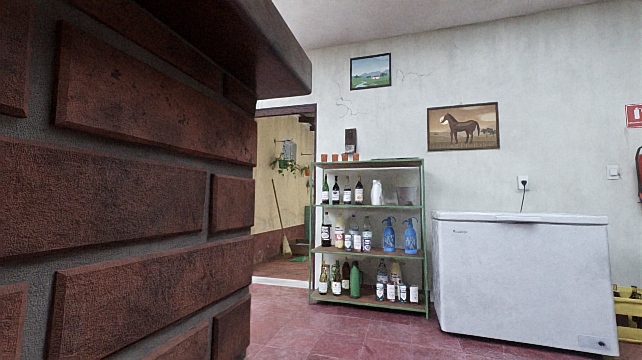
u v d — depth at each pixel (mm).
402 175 2794
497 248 1875
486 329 1854
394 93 2889
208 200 260
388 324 2113
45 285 143
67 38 150
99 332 163
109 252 173
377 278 2617
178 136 219
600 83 2404
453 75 2741
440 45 2801
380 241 2799
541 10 2559
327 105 3089
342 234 2706
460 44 2748
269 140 4588
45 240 139
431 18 2659
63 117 147
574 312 1734
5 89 126
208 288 251
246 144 313
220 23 215
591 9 2471
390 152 2848
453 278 1934
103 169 164
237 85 300
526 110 2538
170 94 213
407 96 2849
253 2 215
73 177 150
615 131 2346
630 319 2018
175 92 217
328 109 3082
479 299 1880
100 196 162
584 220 1755
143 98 190
